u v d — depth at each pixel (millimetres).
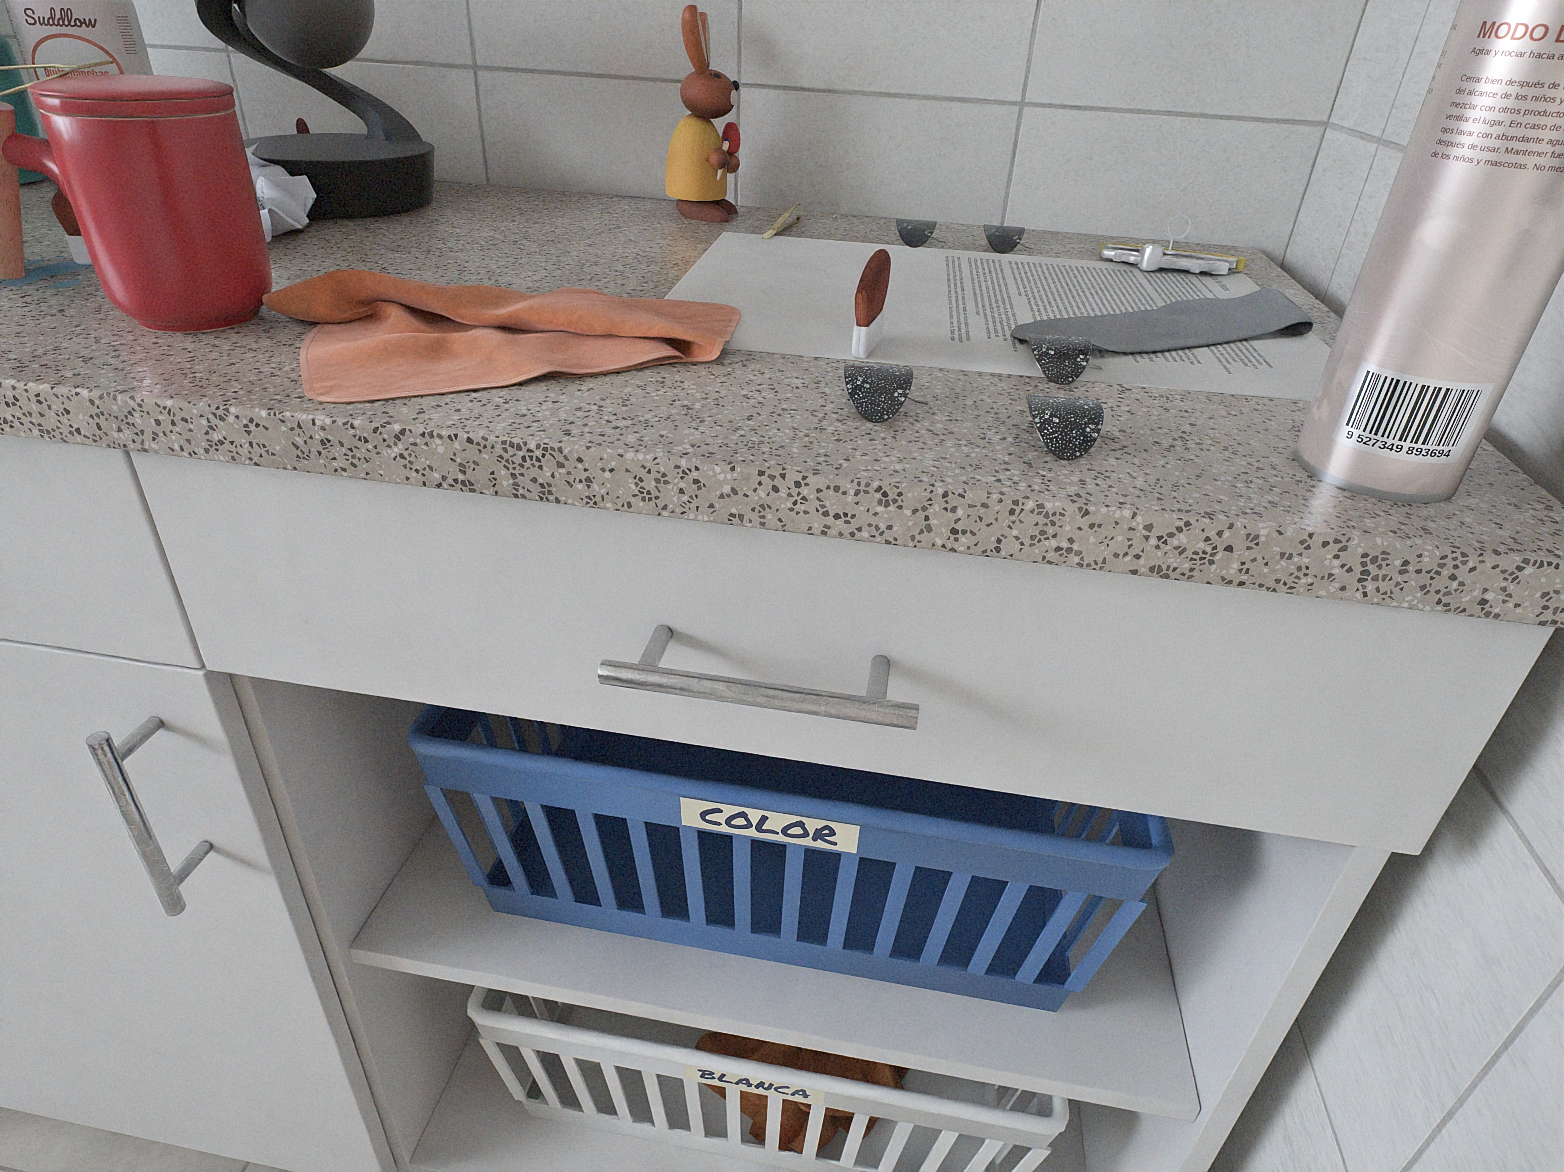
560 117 872
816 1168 880
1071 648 435
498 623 487
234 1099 827
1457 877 482
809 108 832
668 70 836
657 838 826
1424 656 407
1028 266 725
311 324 527
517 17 834
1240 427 460
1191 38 758
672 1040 993
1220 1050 631
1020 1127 739
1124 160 812
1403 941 521
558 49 842
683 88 777
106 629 539
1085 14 762
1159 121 792
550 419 428
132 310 490
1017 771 479
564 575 463
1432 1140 475
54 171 471
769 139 851
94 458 475
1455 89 336
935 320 590
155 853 580
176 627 529
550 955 727
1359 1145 538
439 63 865
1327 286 733
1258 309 617
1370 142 691
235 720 578
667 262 684
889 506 393
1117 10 757
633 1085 950
